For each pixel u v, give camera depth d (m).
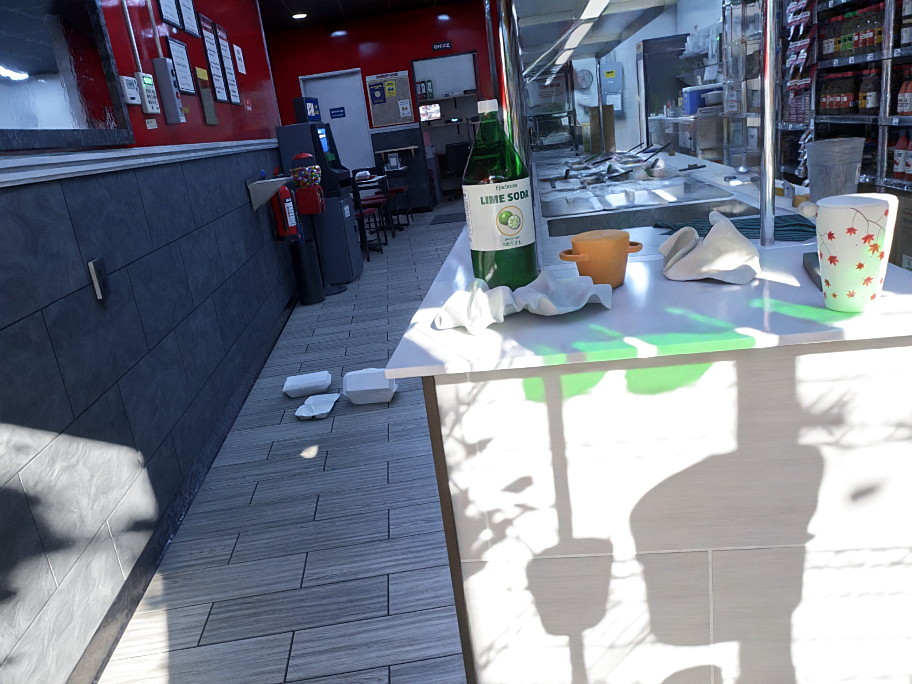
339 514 2.405
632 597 1.048
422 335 1.037
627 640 1.072
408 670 1.672
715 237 1.131
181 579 2.155
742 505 0.983
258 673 1.727
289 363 4.135
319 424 3.189
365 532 2.275
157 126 2.909
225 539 2.345
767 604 1.027
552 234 1.987
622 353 0.872
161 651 1.851
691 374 0.933
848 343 0.898
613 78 11.472
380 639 1.786
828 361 0.908
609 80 11.488
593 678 1.100
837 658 1.043
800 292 0.999
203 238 3.338
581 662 1.093
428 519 2.301
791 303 0.956
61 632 1.669
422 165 10.277
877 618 1.015
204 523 2.465
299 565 2.145
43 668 1.577
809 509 0.974
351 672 1.690
